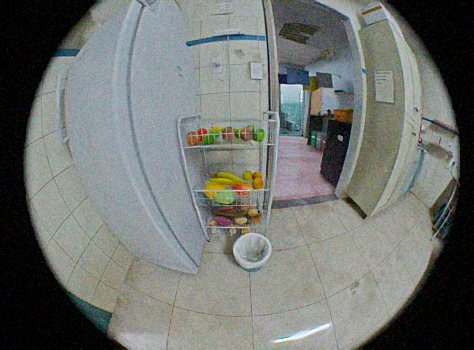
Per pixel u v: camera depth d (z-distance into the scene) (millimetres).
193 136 501
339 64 1673
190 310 319
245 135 494
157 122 349
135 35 123
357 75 631
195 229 649
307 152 2647
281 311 325
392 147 480
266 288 481
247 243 664
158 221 331
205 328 225
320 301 316
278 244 777
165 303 314
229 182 815
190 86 591
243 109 769
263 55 607
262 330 226
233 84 697
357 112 788
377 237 539
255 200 1082
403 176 541
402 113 316
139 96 238
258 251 674
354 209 942
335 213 962
